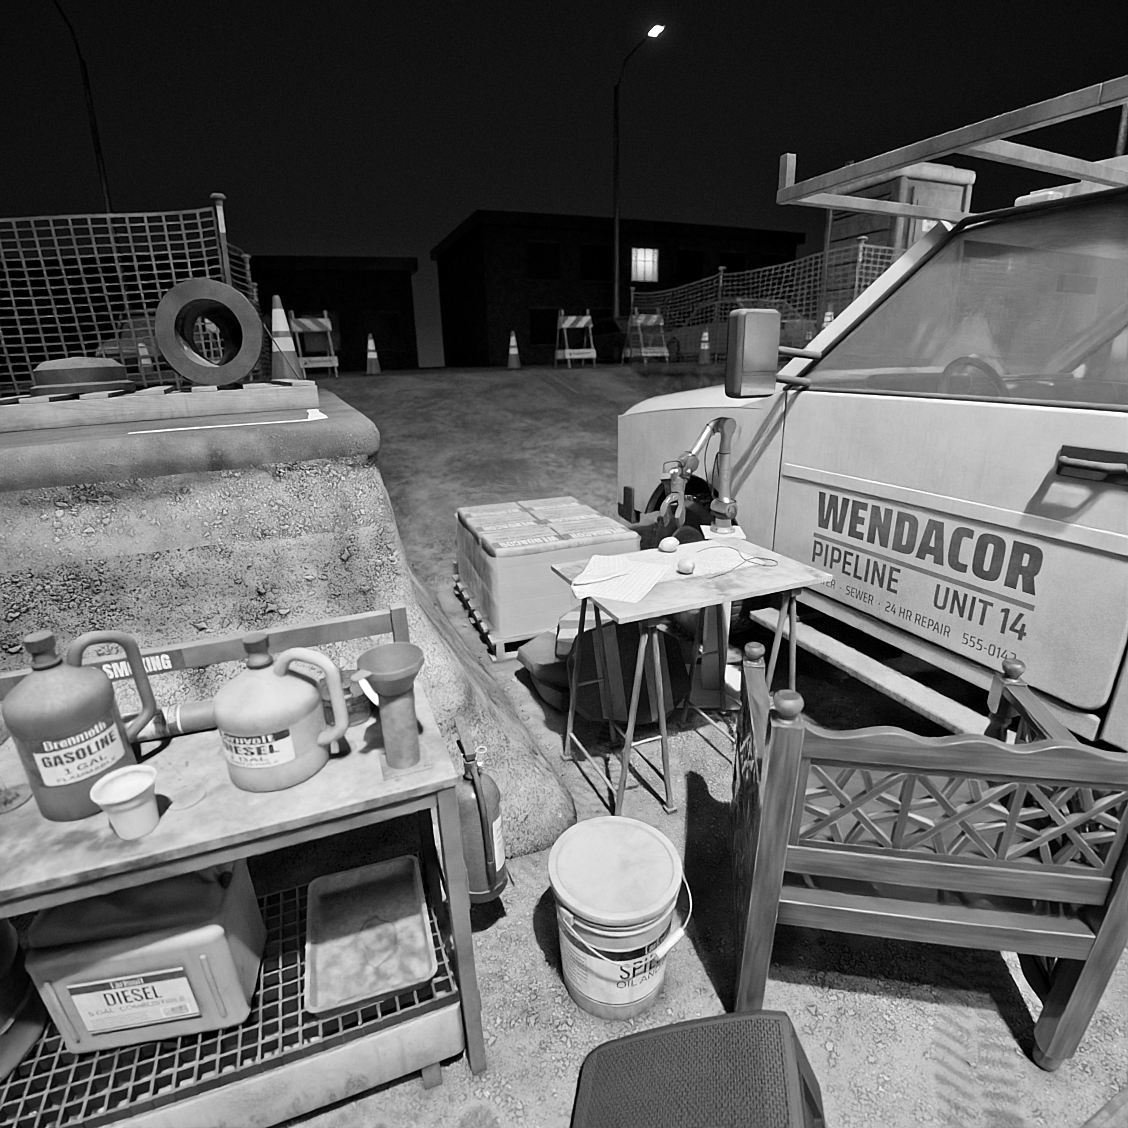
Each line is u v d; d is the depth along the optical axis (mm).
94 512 1627
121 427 1953
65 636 1642
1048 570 1595
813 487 2352
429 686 1970
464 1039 1272
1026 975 1368
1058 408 1519
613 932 1289
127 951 1032
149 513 1676
